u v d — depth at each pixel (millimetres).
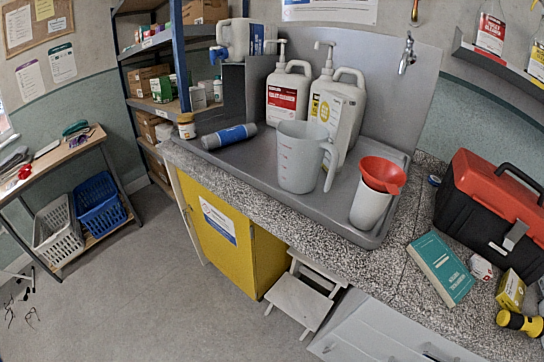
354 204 389
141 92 1236
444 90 450
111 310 964
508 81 260
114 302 1011
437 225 390
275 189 455
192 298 1118
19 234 935
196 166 585
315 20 604
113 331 862
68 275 1077
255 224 628
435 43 387
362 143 732
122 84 1320
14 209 862
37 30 505
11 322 578
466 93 398
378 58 549
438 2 294
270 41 578
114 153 1568
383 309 342
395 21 432
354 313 417
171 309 1046
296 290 962
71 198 1345
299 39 694
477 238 312
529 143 280
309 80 638
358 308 398
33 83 699
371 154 665
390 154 674
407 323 310
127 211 1490
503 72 223
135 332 893
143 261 1289
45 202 1126
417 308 259
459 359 227
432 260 309
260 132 771
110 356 738
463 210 321
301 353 885
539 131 234
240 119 894
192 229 1072
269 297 932
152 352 823
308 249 381
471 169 290
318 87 588
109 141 1479
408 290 288
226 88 806
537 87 137
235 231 700
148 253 1347
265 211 445
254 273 814
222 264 1051
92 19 814
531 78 138
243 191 497
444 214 365
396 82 554
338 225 379
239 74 818
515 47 187
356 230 363
